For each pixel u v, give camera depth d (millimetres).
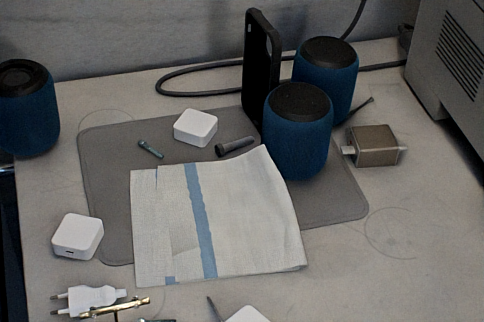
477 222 850
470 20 845
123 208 840
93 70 1038
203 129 914
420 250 816
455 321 751
